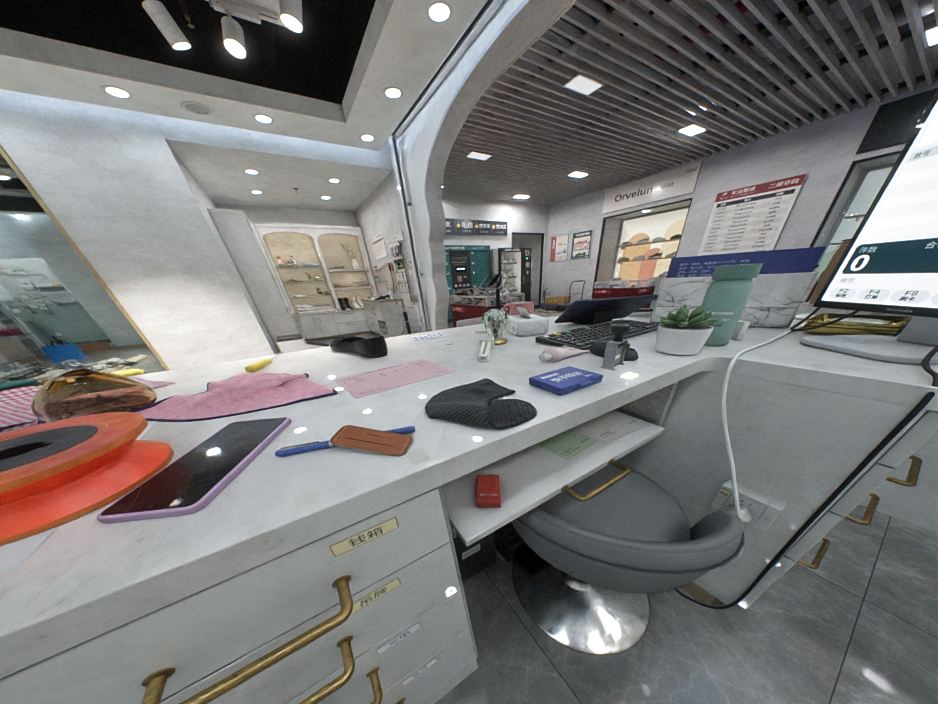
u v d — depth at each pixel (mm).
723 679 614
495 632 718
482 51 1622
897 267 457
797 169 3574
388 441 288
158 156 2194
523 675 638
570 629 704
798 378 446
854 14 1886
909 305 446
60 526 213
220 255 2607
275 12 1399
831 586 776
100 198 2136
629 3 1748
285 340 3231
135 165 2156
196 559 181
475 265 5769
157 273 2450
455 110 2028
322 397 434
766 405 491
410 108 2242
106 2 1696
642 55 2154
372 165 2915
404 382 477
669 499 606
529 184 5029
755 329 709
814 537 510
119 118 2036
